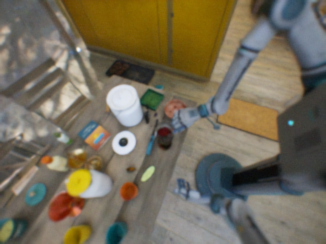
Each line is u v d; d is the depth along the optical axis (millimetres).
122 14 1718
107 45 2283
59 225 662
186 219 1273
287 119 500
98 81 2138
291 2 328
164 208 1315
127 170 750
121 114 764
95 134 861
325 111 366
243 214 387
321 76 436
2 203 973
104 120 935
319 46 387
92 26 2080
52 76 1156
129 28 1842
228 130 1678
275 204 1303
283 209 1282
